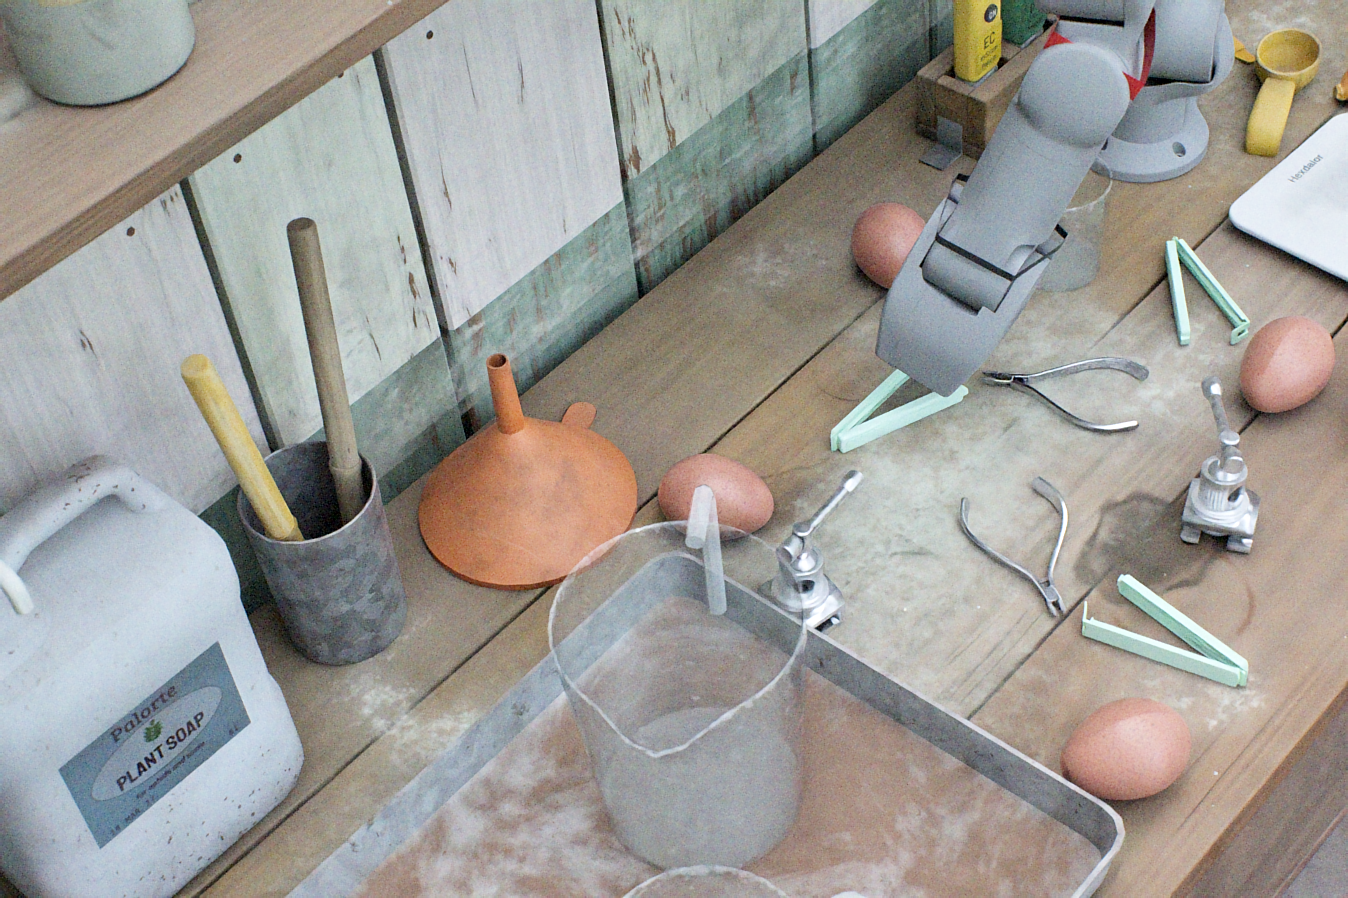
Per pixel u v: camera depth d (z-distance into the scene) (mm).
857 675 1324
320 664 1410
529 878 1274
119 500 1196
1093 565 1400
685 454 1509
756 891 1251
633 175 1579
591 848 1284
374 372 1457
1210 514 1380
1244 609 1362
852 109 1767
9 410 1228
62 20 976
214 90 1015
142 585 1161
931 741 1305
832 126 1756
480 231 1475
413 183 1406
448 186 1428
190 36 1031
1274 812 1936
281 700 1292
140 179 979
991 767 1277
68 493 1149
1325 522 1405
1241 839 1920
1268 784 1280
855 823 1277
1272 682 1320
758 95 1655
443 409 1534
